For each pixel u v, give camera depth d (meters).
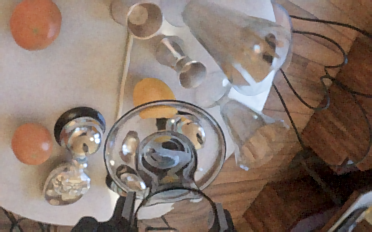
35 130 0.389
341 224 2.014
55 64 0.380
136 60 0.435
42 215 0.542
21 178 0.465
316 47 1.788
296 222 2.339
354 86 1.952
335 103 2.090
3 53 0.333
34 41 0.298
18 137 0.377
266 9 0.478
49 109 0.416
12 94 0.373
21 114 0.398
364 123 1.874
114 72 0.431
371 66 1.829
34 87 0.384
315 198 2.689
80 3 0.345
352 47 1.961
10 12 0.307
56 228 1.689
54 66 0.381
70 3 0.339
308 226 2.594
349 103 1.987
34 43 0.300
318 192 2.804
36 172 0.473
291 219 2.345
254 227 2.678
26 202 0.503
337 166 0.839
